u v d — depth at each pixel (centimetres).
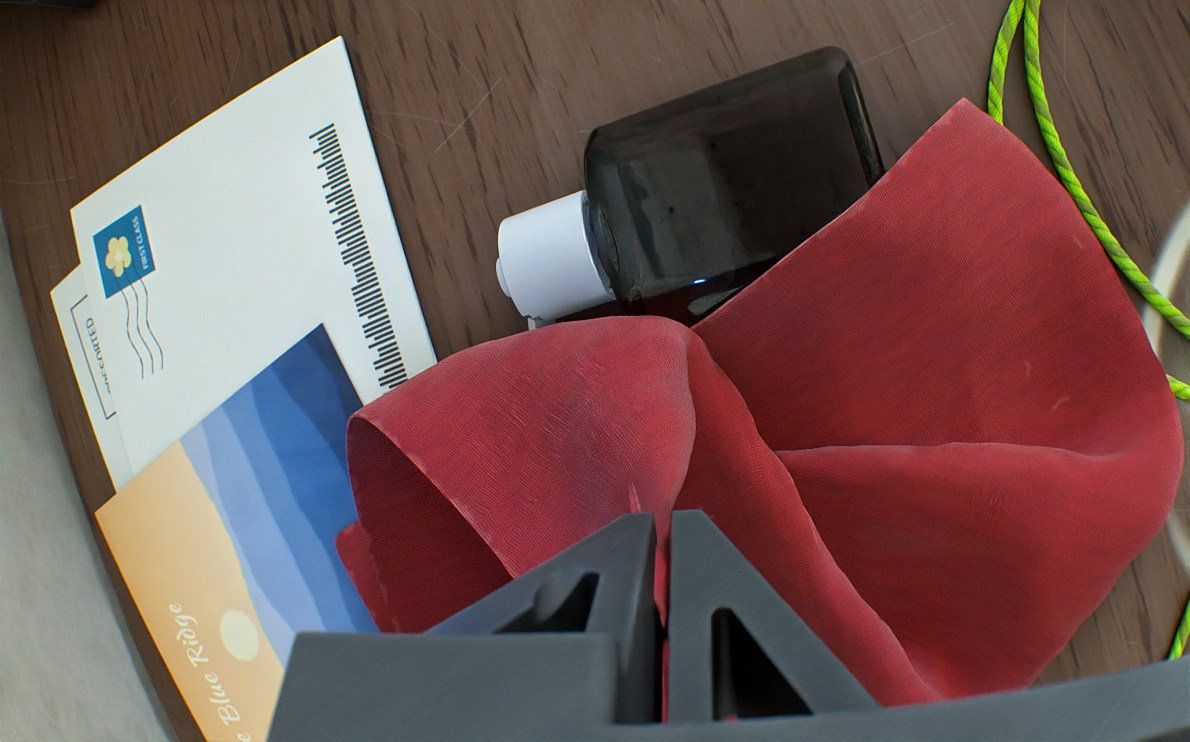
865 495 18.2
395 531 21.1
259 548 23.3
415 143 22.1
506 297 21.6
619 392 15.7
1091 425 17.8
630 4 20.5
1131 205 17.7
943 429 18.6
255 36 23.2
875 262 17.2
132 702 25.5
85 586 25.8
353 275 22.3
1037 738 6.5
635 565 11.0
